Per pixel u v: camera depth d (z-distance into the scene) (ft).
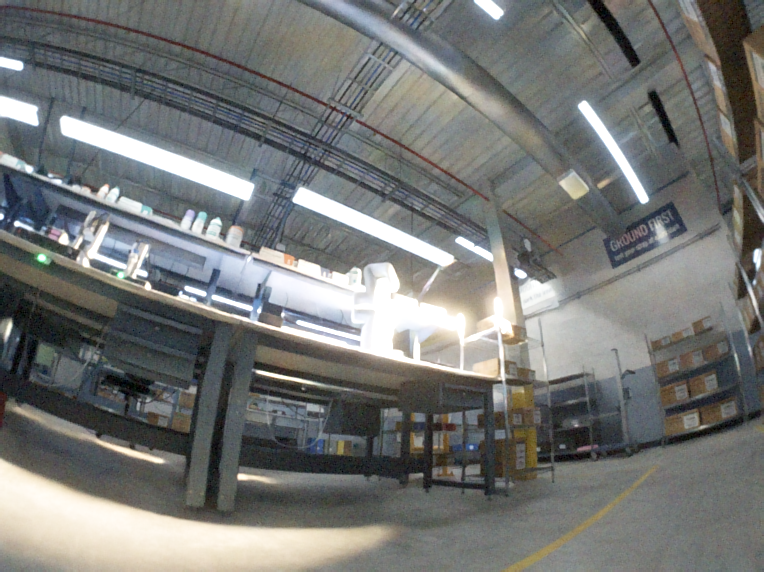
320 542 3.000
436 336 25.876
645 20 7.162
